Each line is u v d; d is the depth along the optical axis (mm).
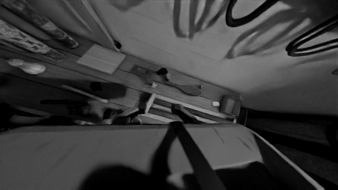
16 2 240
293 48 172
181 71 511
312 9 152
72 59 406
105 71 407
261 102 627
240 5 172
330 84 298
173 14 222
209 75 465
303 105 495
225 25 213
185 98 486
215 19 207
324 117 572
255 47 246
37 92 353
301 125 540
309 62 244
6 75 344
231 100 546
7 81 341
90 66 398
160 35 299
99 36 358
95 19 278
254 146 63
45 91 359
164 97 447
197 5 191
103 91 406
